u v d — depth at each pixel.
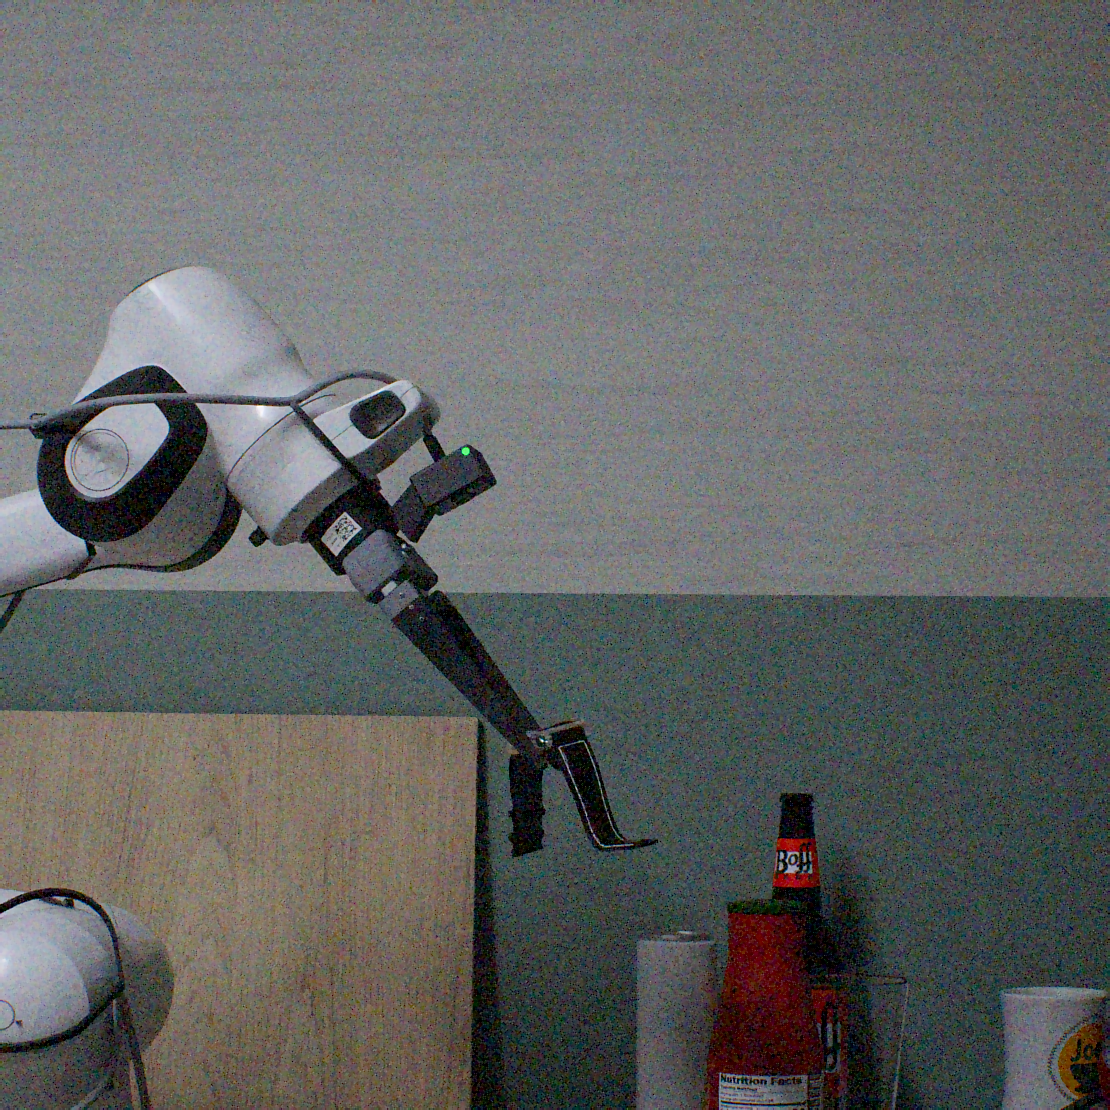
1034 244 1.996
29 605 1.994
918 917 1.940
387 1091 1.890
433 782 1.947
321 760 1.954
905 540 1.973
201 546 1.471
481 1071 1.939
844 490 1.979
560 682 1.971
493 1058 1.940
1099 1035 1.799
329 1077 1.894
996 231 1.998
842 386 1.989
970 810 1.948
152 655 1.985
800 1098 1.503
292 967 1.915
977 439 1.980
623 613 1.975
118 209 2.028
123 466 1.351
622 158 2.016
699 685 1.967
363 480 1.368
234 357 1.365
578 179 2.016
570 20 2.031
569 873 1.954
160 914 1.929
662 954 1.820
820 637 1.967
